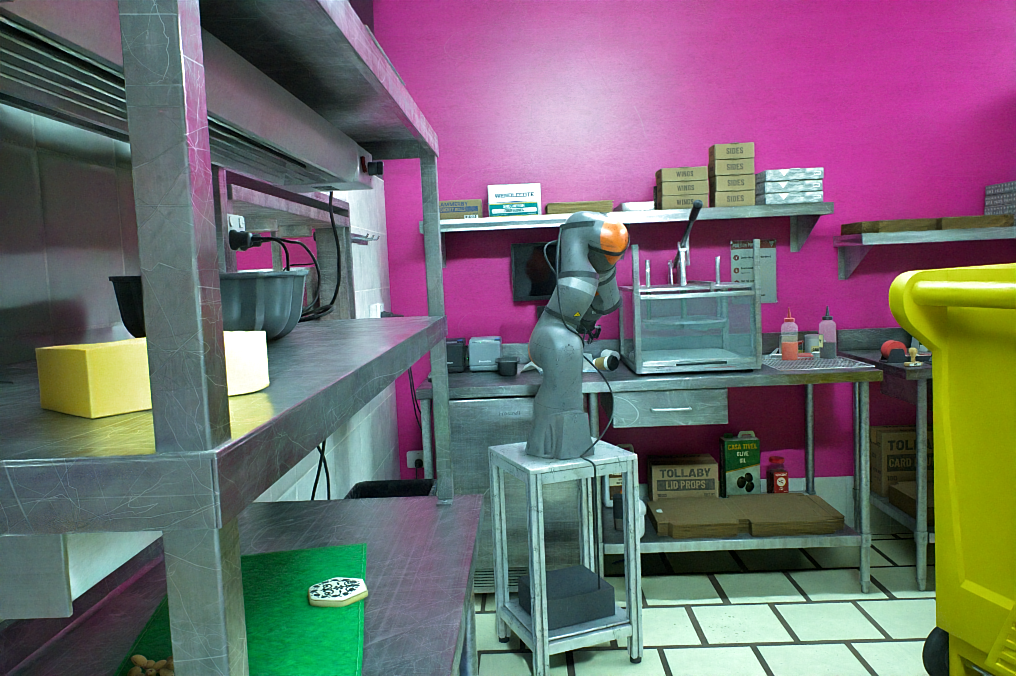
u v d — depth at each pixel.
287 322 1.094
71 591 0.477
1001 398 2.142
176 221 0.392
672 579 3.376
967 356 2.241
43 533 0.403
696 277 3.731
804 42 3.625
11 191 1.007
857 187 3.674
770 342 3.724
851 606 3.039
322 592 1.106
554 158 3.702
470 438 3.128
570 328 2.646
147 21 0.383
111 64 0.564
